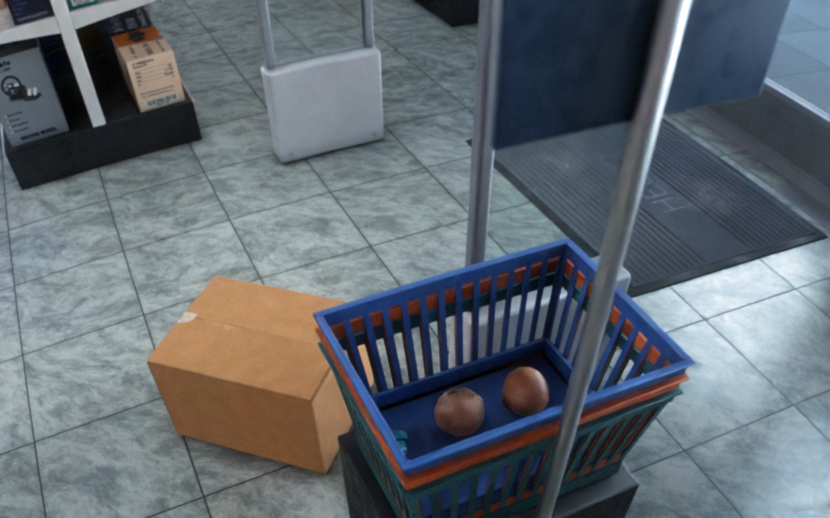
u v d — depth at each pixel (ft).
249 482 4.711
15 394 5.287
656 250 6.098
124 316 5.783
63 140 6.927
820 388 5.103
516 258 3.158
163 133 7.344
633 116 1.588
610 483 3.413
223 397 4.380
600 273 1.969
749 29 1.523
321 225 6.465
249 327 4.472
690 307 5.663
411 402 3.508
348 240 6.307
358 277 5.978
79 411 5.151
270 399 4.224
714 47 1.529
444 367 3.452
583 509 3.348
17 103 6.513
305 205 6.680
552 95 1.471
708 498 4.537
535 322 3.496
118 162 7.376
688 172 6.894
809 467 4.667
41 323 5.782
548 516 3.037
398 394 3.432
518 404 3.284
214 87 8.428
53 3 5.886
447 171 6.987
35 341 5.647
